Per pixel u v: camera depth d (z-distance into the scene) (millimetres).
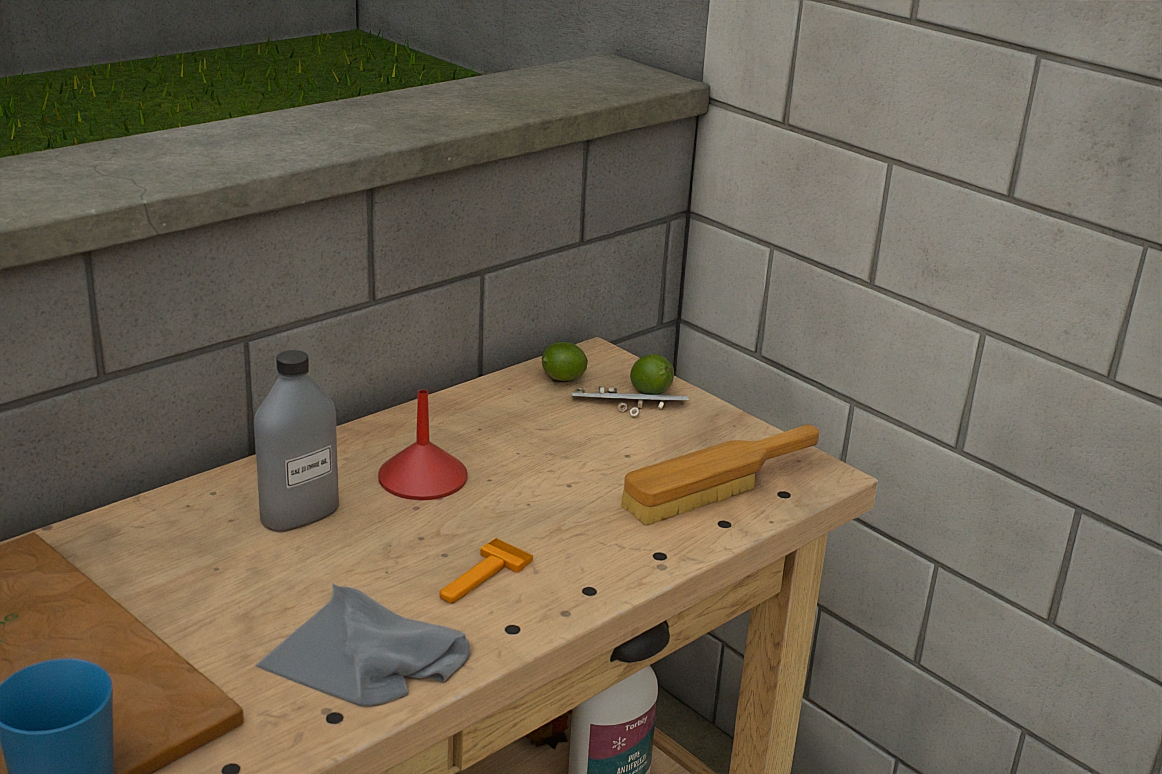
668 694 2828
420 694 1486
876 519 2277
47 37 2555
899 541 2259
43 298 1652
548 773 2260
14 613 1539
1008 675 2164
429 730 1472
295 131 1937
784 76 2165
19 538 1667
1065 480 1989
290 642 1551
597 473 1915
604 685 1768
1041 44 1832
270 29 2857
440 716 1476
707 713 2751
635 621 1660
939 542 2192
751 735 2139
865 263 2148
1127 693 2013
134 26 2659
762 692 2092
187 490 1821
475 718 1518
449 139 1950
